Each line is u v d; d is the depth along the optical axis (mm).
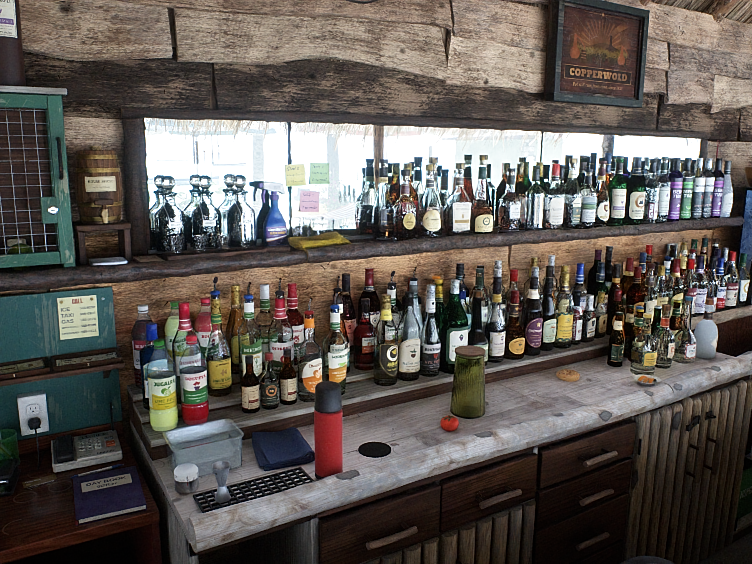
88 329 1939
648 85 3168
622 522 2354
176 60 2003
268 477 1698
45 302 1865
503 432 1878
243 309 2249
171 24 1996
